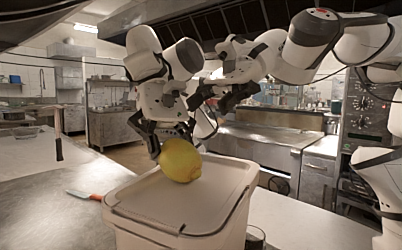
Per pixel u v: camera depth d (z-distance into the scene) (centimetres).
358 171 71.1
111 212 28.8
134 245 29.3
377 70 68.0
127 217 28.3
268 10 220.9
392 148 71.9
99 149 483.2
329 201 173.5
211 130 119.4
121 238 30.3
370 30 51.5
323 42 44.5
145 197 34.5
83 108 602.0
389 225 69.8
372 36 52.9
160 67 47.4
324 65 948.4
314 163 179.3
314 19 43.3
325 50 46.2
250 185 37.1
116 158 425.2
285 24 221.4
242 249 44.8
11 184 112.1
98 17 556.8
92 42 673.6
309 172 182.7
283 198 113.4
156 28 335.6
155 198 34.3
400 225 67.6
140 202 33.0
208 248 24.0
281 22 222.3
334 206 149.4
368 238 87.1
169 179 41.4
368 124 136.4
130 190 35.5
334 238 83.9
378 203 75.2
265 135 241.5
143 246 28.5
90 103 482.5
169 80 42.8
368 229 92.0
